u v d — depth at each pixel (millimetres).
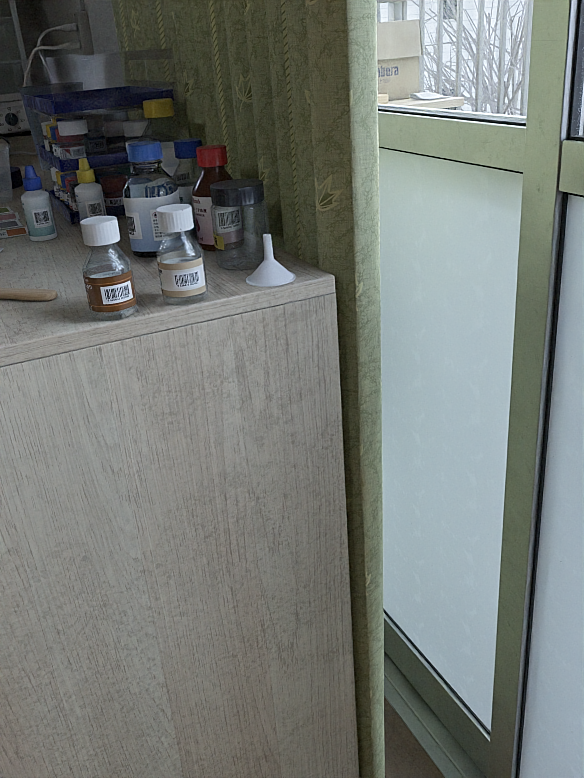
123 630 695
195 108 955
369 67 592
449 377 914
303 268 681
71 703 700
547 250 645
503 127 712
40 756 707
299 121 680
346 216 664
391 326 1013
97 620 679
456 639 1057
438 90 801
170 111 849
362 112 603
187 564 699
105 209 879
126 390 610
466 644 1035
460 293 852
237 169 889
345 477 778
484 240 791
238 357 643
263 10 729
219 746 803
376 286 669
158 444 641
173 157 851
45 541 628
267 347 652
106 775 750
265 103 763
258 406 670
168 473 655
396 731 1141
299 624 788
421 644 1165
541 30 593
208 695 770
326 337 674
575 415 678
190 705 764
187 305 610
